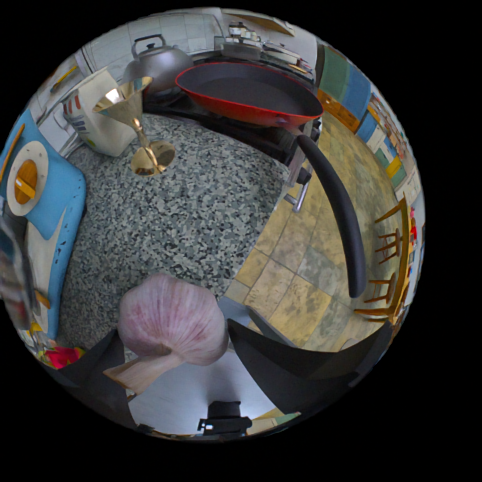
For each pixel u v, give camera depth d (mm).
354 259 74
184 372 166
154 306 55
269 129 240
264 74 216
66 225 133
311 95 171
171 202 167
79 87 55
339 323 790
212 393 146
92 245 159
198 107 266
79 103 78
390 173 976
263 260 1014
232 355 174
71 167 140
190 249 153
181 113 219
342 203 87
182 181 173
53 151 97
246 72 226
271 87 229
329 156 1240
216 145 185
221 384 154
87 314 134
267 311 916
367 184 1138
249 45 243
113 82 94
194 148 186
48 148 84
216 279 144
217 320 62
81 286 145
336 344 711
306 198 1115
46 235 120
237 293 966
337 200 90
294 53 259
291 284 954
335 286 905
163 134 197
